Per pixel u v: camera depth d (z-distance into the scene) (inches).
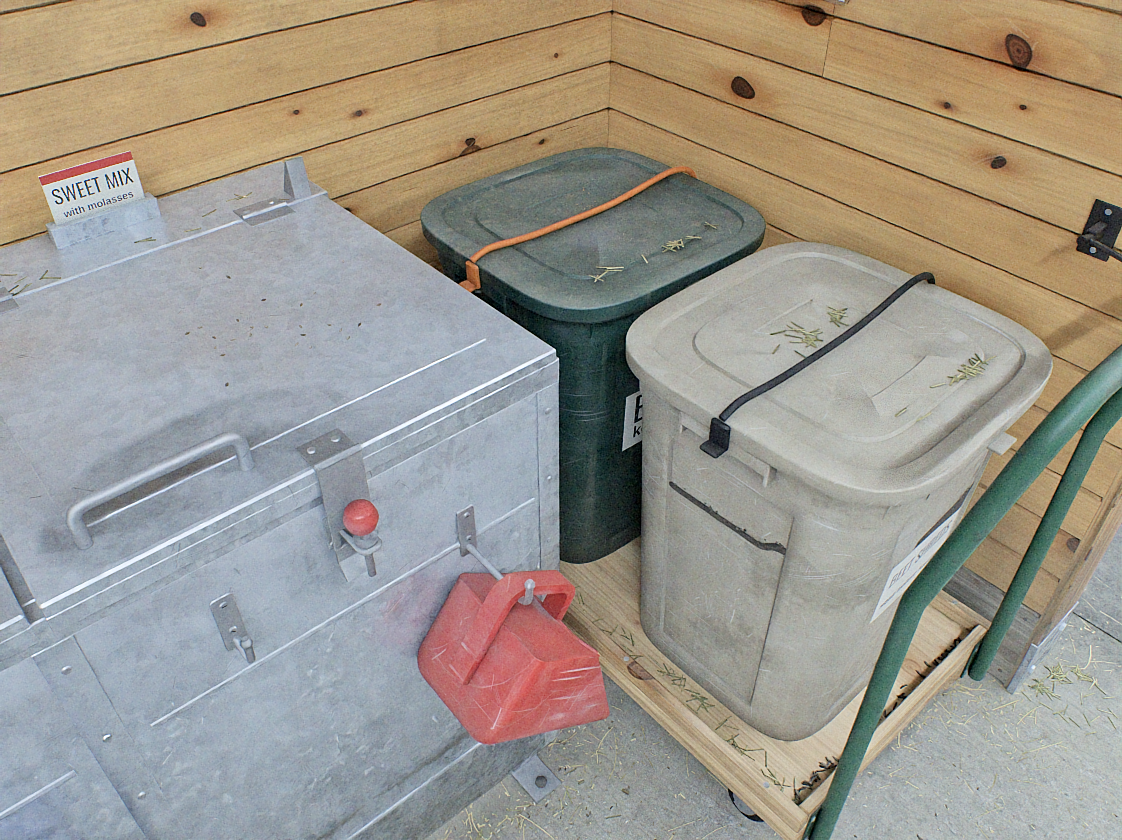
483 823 53.49
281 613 33.63
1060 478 50.84
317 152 52.40
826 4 49.40
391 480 34.07
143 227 44.35
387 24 51.32
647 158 59.69
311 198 46.70
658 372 41.47
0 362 35.54
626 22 61.22
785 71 53.30
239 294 39.38
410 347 36.26
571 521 57.84
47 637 27.17
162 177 47.13
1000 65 43.82
